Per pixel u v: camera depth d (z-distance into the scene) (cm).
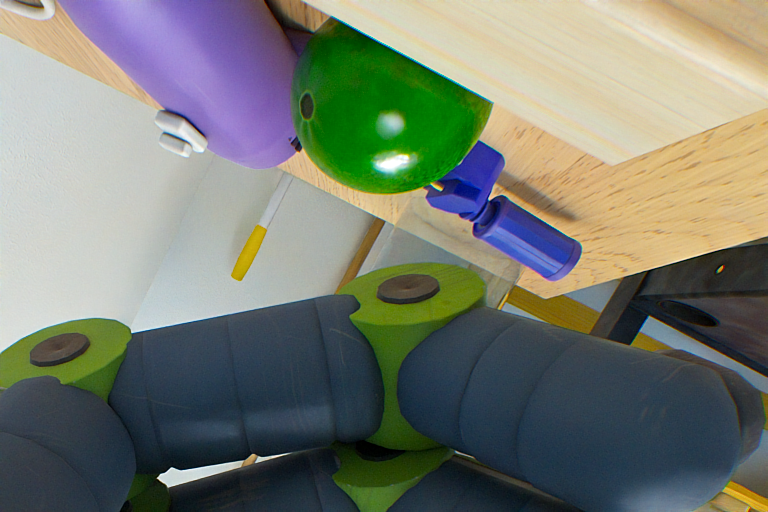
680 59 13.9
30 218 95.0
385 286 7.5
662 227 30.1
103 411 7.3
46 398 7.0
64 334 8.1
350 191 50.8
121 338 7.8
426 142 20.9
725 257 73.6
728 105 14.5
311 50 21.3
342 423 7.4
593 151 19.3
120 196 120.2
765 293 66.1
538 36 15.5
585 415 5.6
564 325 146.5
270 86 27.6
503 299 43.4
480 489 7.0
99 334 8.0
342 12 18.8
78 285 123.0
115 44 23.3
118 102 101.7
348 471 7.8
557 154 28.4
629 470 5.4
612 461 5.5
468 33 16.8
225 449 7.6
